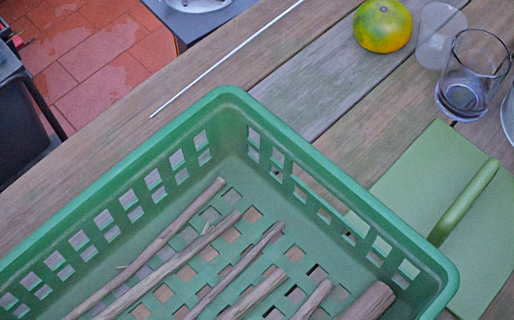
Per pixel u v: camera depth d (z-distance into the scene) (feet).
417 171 2.048
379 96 2.258
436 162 2.068
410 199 1.988
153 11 3.361
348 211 1.967
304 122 2.191
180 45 3.950
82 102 5.240
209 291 1.799
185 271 1.878
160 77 2.309
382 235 1.623
